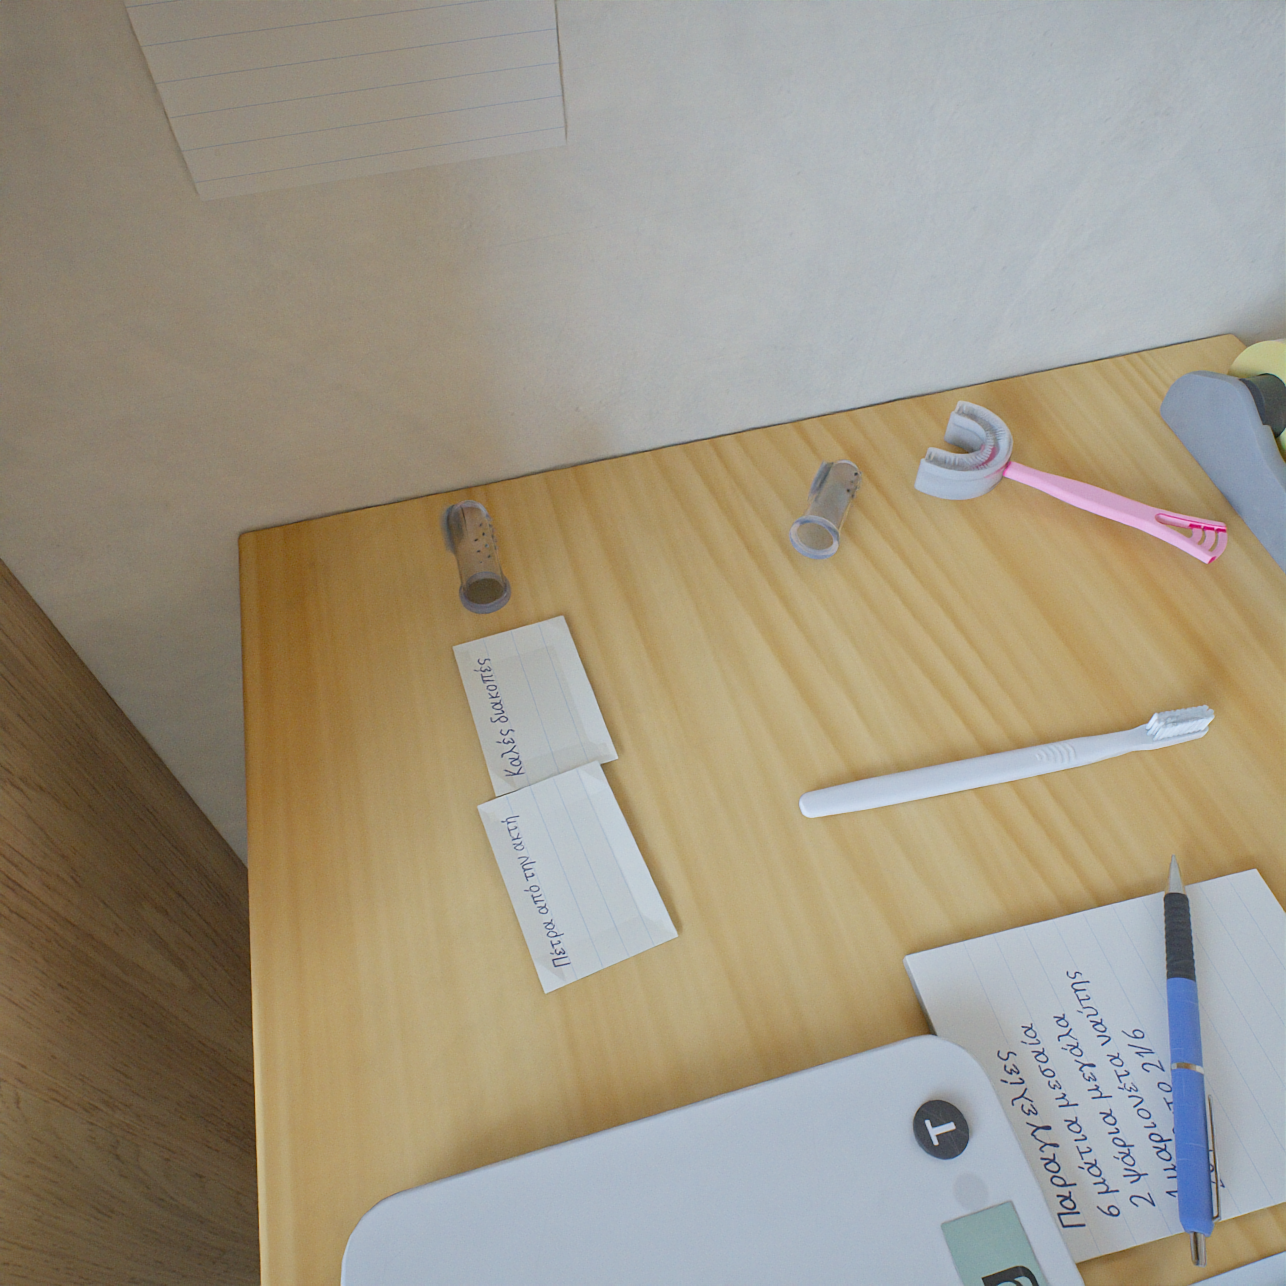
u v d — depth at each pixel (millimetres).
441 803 426
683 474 546
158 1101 537
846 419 571
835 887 400
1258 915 383
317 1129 349
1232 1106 342
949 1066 341
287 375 466
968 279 530
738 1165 324
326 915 397
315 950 388
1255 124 502
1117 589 490
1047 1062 352
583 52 391
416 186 414
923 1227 312
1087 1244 319
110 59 351
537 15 375
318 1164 343
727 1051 362
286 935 392
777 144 442
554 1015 371
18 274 399
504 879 402
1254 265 578
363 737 447
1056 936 380
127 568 529
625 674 465
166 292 421
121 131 369
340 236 422
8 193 375
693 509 530
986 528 517
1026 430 562
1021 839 411
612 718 451
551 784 428
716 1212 316
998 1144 326
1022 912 392
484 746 441
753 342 524
